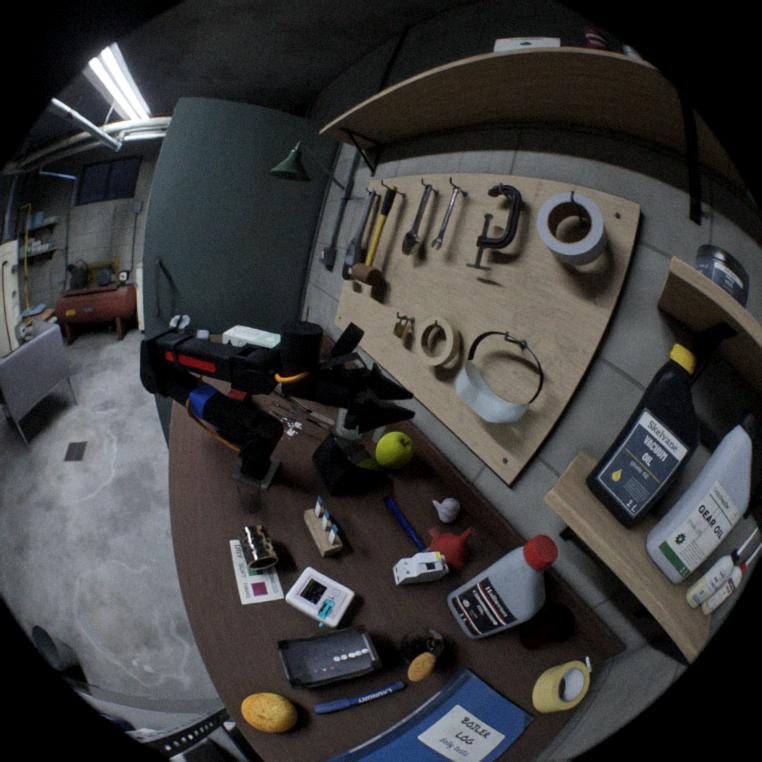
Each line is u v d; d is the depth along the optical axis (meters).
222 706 0.217
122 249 2.002
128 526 0.846
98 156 1.003
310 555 0.394
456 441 0.616
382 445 0.603
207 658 0.174
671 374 0.167
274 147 0.848
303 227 1.196
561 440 0.398
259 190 0.950
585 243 0.259
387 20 0.355
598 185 0.255
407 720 0.143
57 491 0.678
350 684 0.203
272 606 0.292
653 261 0.216
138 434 1.364
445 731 0.117
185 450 0.494
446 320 0.548
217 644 0.202
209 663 0.168
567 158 0.283
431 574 0.367
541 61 0.107
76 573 0.434
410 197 0.640
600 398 0.334
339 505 0.508
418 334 0.614
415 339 0.686
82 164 0.887
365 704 0.173
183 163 0.656
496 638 0.286
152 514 0.982
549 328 0.392
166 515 1.021
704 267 0.095
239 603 0.277
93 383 1.516
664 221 0.171
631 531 0.193
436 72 0.251
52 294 1.507
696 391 0.177
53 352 0.901
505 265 0.448
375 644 0.273
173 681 0.317
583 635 0.246
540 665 0.213
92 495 0.840
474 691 0.184
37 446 0.747
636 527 0.199
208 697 0.331
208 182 0.785
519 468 0.455
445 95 0.331
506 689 0.182
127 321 2.390
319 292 1.236
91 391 1.437
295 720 0.121
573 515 0.221
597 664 0.160
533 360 0.425
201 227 0.892
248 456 0.448
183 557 0.302
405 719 0.147
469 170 0.484
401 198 0.671
